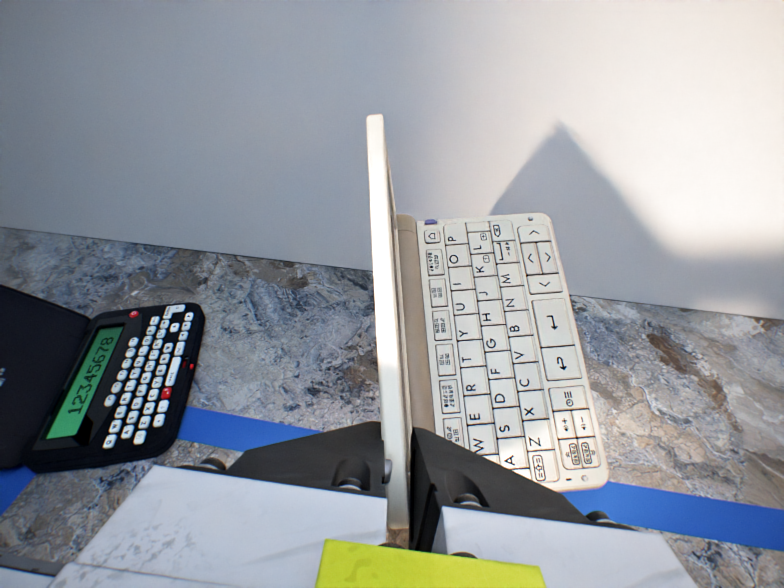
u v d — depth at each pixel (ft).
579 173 0.975
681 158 0.910
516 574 0.173
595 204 1.016
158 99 1.059
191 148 1.134
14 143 1.241
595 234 1.068
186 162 1.167
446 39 0.852
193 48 0.960
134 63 1.010
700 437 0.870
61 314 1.067
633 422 0.899
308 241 1.266
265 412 0.925
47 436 0.845
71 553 0.715
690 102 0.838
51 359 0.982
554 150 0.953
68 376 0.950
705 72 0.801
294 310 1.168
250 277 1.277
